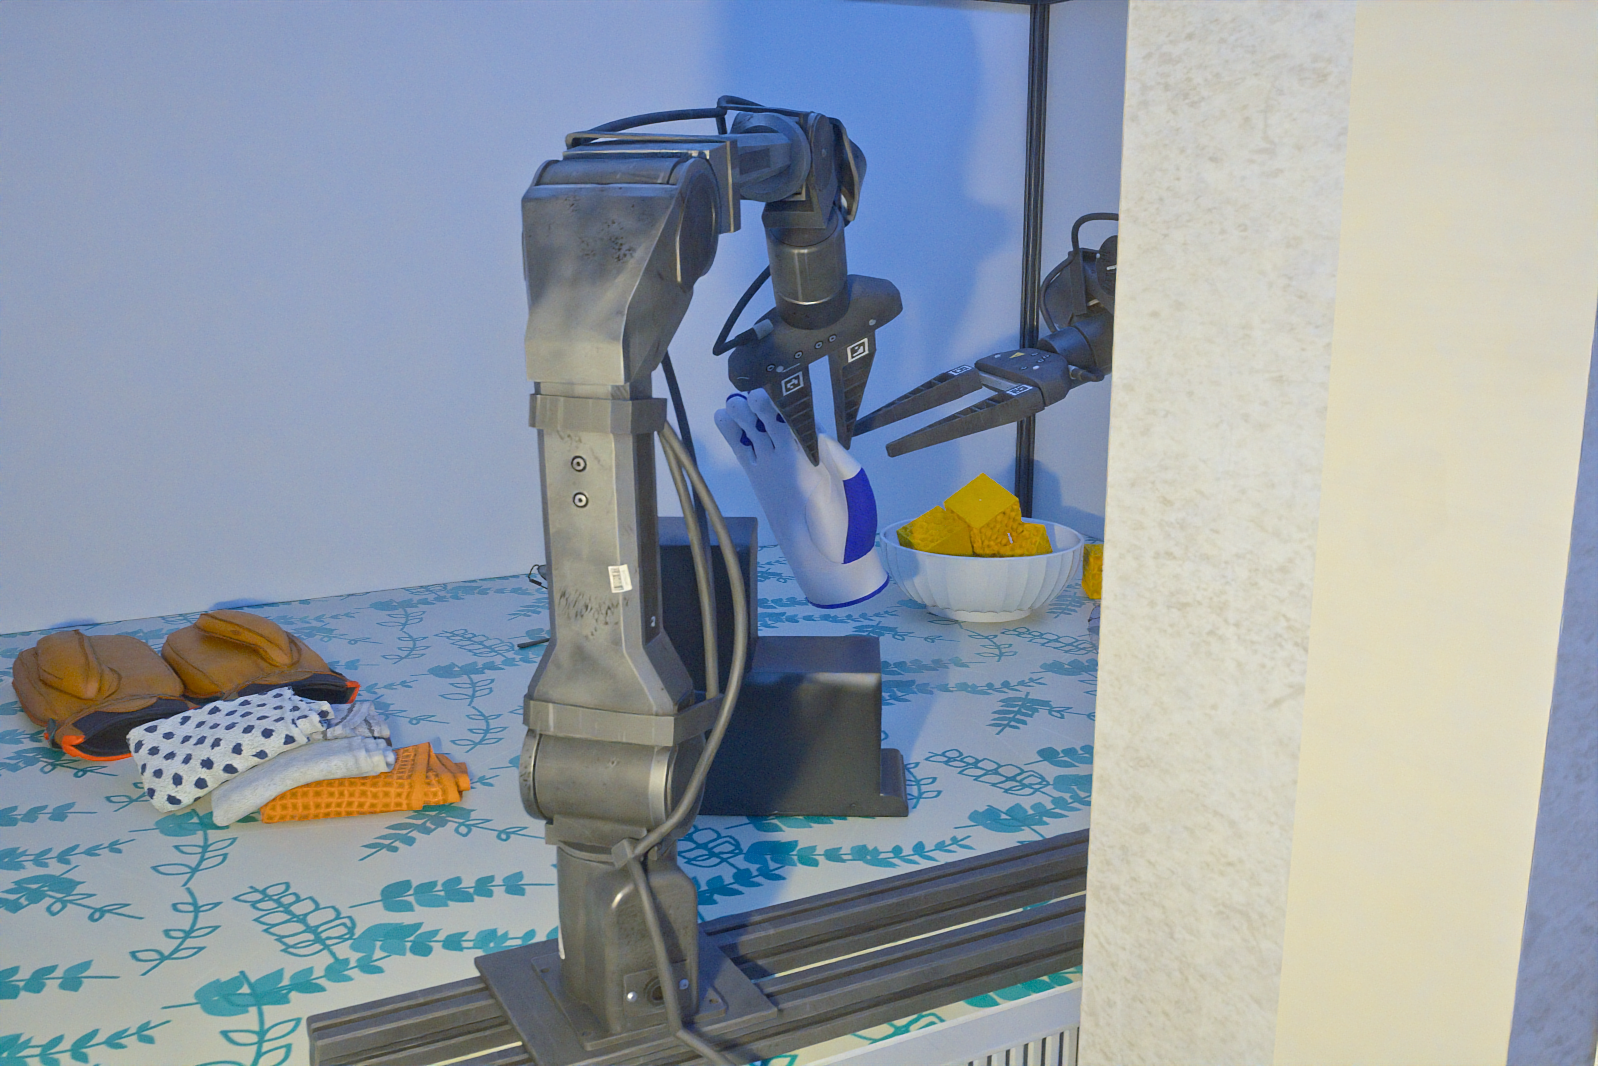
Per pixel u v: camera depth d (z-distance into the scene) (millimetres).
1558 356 445
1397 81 487
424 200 1669
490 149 1694
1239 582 576
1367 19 495
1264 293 550
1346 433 521
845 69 1889
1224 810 596
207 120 1546
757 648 1121
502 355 1746
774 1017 764
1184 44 574
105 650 1350
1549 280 445
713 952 822
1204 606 595
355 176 1629
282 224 1602
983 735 1264
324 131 1604
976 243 2034
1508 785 475
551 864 1013
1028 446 2123
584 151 745
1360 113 501
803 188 954
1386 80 491
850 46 1886
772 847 1042
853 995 799
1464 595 483
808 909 891
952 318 2038
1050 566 1562
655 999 734
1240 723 583
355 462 1688
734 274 1869
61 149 1486
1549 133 440
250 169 1576
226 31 1538
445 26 1644
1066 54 1974
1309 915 558
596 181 709
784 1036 783
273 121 1577
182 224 1554
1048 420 2089
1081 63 1949
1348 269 513
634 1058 740
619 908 719
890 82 1923
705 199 724
